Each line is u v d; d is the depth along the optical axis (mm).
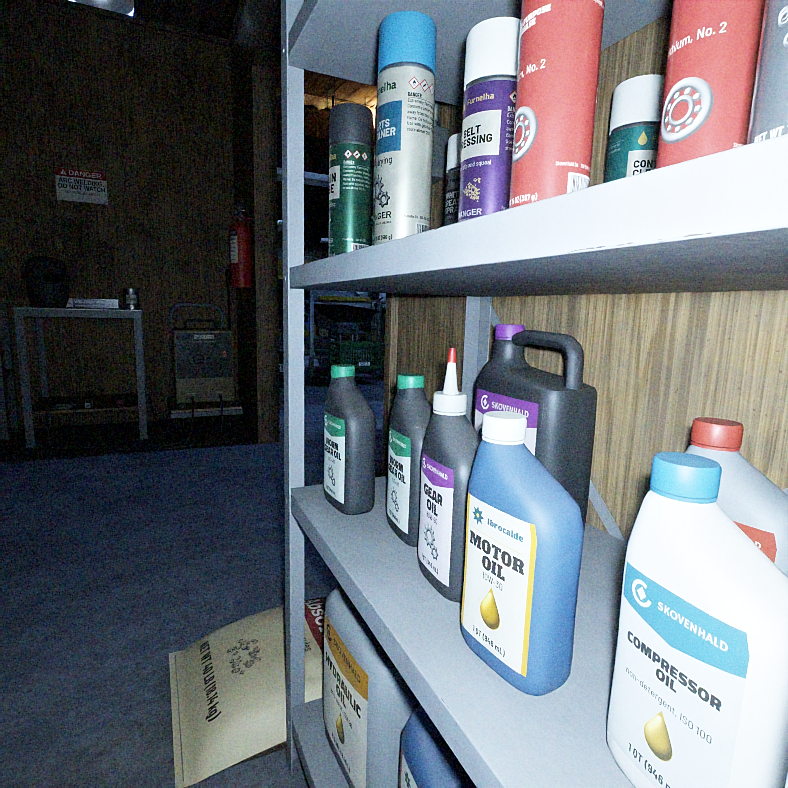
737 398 572
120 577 1612
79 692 1132
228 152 3740
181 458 2883
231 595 1528
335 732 827
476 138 477
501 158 473
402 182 542
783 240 203
